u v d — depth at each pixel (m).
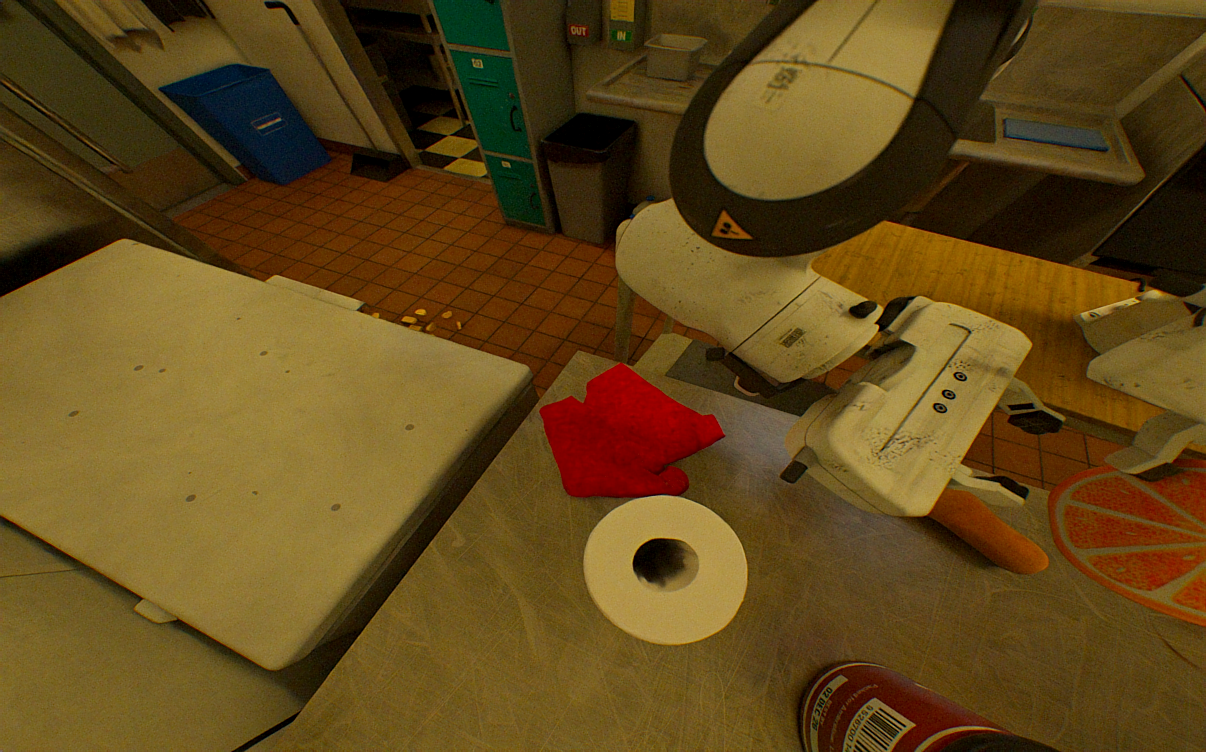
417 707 0.355
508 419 0.662
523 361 1.613
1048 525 0.448
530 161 1.666
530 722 0.349
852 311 0.217
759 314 0.230
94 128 1.851
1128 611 0.399
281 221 2.173
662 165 1.833
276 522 0.492
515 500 0.463
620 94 1.154
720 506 0.459
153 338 0.666
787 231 0.146
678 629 0.207
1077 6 0.974
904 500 0.192
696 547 0.231
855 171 0.124
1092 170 0.916
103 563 0.464
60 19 1.599
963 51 0.109
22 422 0.573
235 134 2.060
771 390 0.262
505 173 1.782
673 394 0.549
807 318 0.221
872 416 0.215
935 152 0.122
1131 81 1.054
